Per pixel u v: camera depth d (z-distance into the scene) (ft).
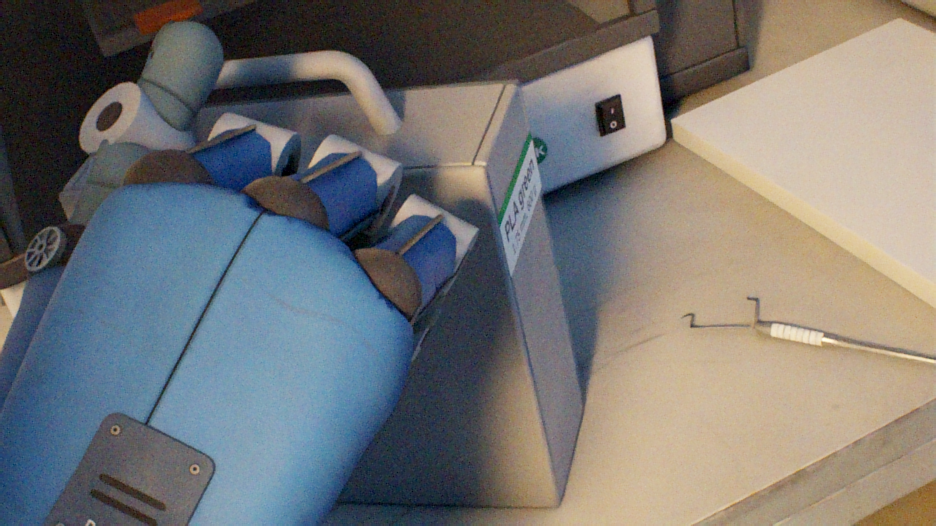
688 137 2.789
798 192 2.499
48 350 1.160
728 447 2.051
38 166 2.681
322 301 1.187
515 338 1.825
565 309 2.437
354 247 1.541
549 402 1.965
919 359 2.094
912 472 2.103
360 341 1.182
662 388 2.200
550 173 2.667
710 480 2.000
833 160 2.566
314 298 1.188
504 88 1.851
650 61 2.636
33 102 2.978
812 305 2.294
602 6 2.620
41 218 2.483
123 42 2.541
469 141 1.735
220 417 1.138
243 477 1.119
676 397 2.174
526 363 1.852
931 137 2.562
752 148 2.664
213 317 1.166
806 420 2.061
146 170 1.258
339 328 1.178
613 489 2.030
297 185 1.259
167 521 1.094
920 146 2.543
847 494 2.056
